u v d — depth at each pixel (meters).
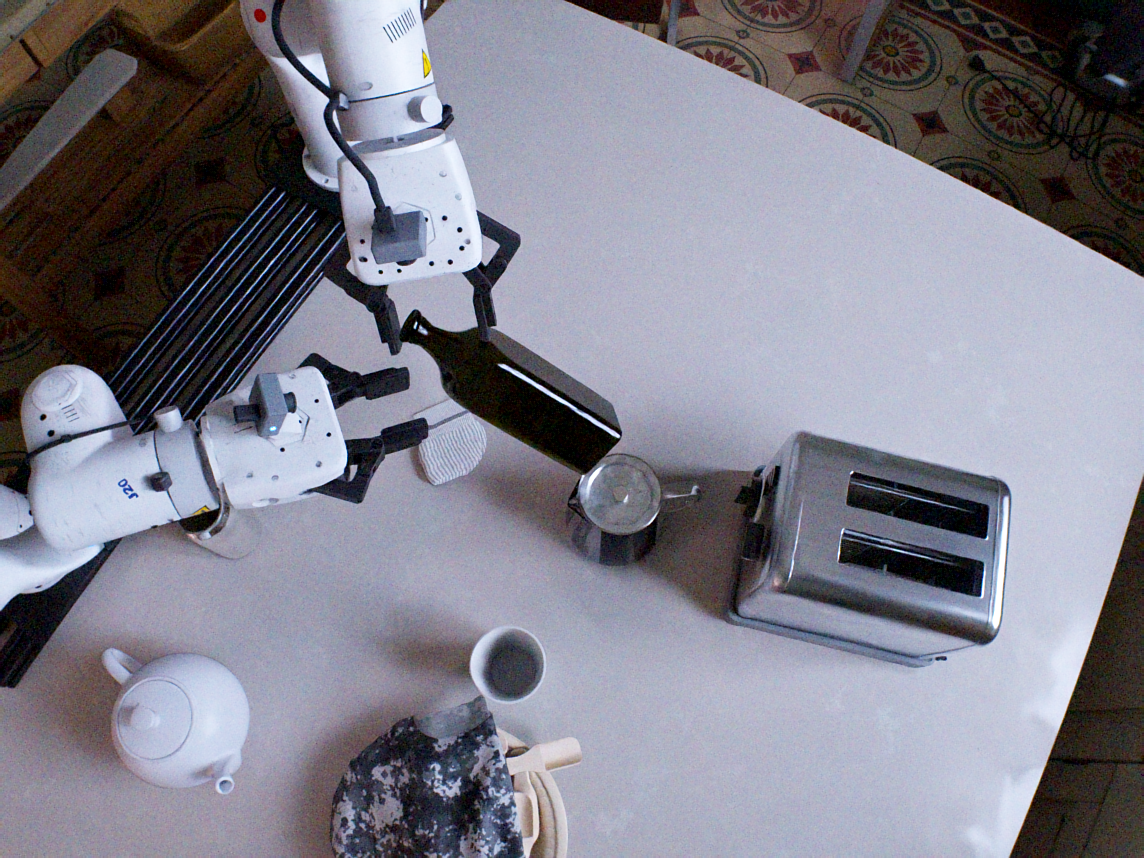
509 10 1.284
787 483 0.791
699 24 2.267
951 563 0.783
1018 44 2.270
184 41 1.757
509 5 1.288
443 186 0.581
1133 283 1.109
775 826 0.857
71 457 0.583
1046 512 0.986
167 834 0.848
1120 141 2.144
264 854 0.843
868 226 1.136
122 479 0.582
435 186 0.580
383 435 0.654
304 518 0.980
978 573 0.765
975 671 0.916
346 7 0.505
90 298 1.938
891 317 1.083
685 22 2.270
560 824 0.807
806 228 1.133
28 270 1.719
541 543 0.971
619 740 0.891
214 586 0.949
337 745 0.886
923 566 0.858
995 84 2.207
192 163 2.084
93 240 1.746
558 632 0.933
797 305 1.088
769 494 0.860
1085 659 1.171
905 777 0.875
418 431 0.673
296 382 0.649
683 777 0.877
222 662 0.917
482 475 1.001
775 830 0.856
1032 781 0.870
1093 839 0.910
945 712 0.900
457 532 0.975
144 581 0.950
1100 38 2.114
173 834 0.848
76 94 1.744
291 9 0.556
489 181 1.158
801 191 1.156
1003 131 2.144
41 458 0.582
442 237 0.599
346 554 0.964
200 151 2.099
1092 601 0.944
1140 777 0.892
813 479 0.787
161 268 1.967
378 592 0.948
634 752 0.886
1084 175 2.096
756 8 2.295
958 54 2.247
